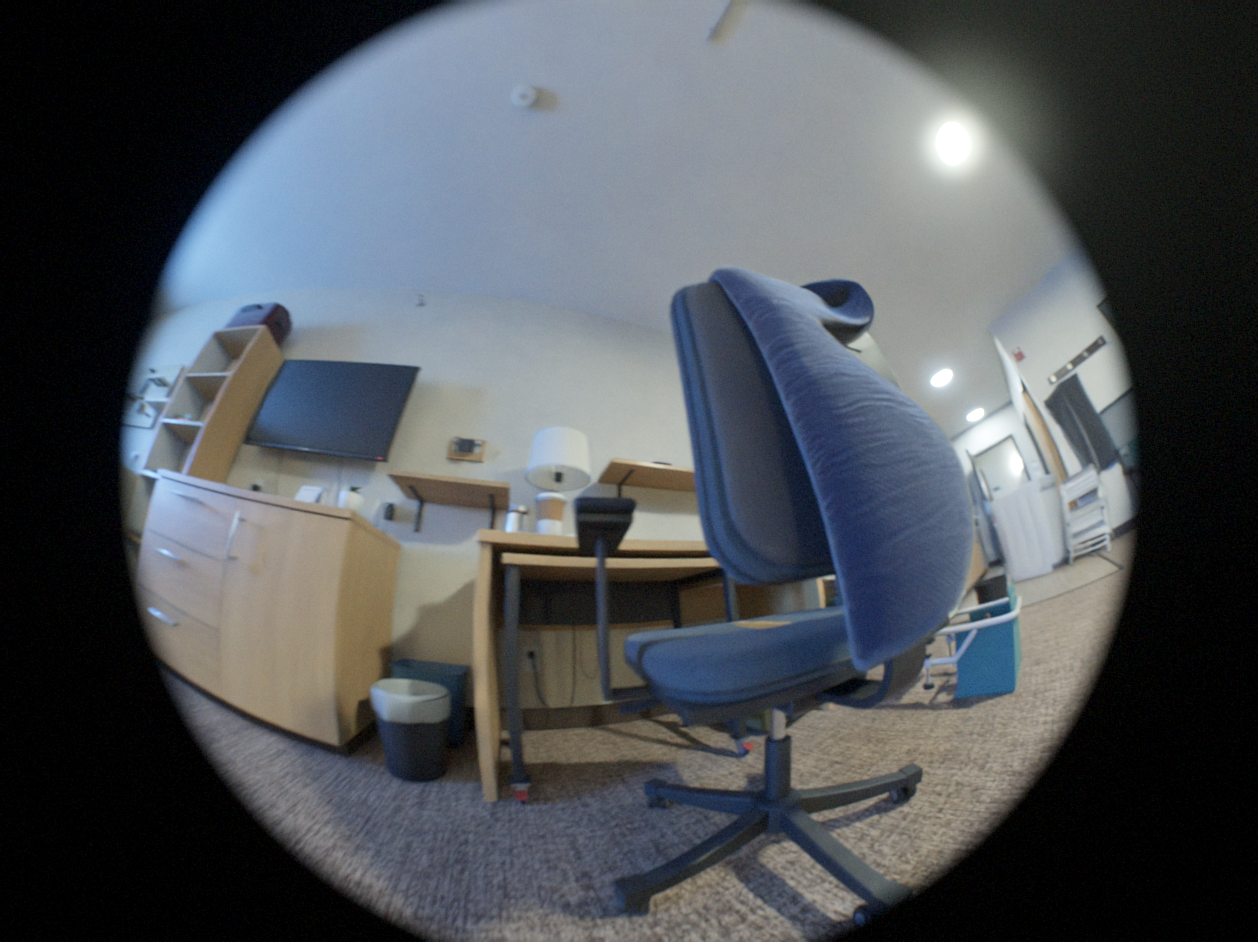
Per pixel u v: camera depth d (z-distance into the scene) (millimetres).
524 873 231
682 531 1661
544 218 1444
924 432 194
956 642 585
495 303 1893
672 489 1734
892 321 2038
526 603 1057
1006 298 1327
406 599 1043
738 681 247
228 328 723
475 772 584
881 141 741
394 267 1500
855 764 458
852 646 151
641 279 1917
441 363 1553
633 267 1826
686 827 389
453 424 1441
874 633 143
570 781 612
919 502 168
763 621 522
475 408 1523
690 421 328
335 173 733
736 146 1031
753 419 301
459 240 1466
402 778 433
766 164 1104
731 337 346
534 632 1192
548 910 150
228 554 411
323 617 541
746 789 505
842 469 202
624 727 1064
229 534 452
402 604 1027
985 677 436
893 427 202
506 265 1710
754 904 141
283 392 966
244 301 1045
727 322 357
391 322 1531
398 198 1074
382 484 1185
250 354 808
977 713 362
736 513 262
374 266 1436
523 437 1558
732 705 236
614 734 988
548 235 1556
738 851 283
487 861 242
